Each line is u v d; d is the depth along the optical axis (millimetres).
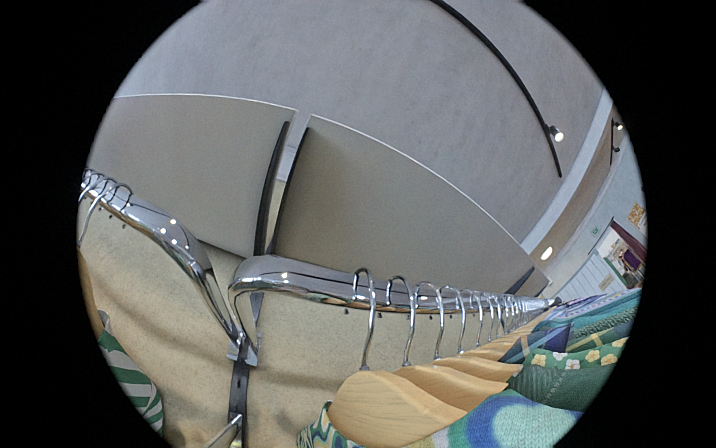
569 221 1443
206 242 326
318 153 246
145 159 141
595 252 584
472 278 538
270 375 216
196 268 90
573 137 590
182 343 150
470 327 563
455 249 419
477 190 1040
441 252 420
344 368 296
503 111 643
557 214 1061
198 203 257
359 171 273
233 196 267
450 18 279
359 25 368
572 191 849
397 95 652
